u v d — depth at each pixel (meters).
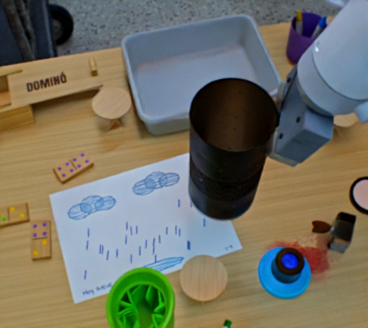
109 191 0.925
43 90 0.979
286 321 0.801
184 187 0.926
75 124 1.003
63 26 1.987
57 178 0.941
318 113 0.488
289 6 2.174
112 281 0.838
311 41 1.003
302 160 0.526
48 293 0.830
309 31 1.073
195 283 0.771
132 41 1.024
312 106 0.484
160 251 0.864
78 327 0.801
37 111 1.022
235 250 0.863
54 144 0.980
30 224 0.881
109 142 0.980
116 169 0.949
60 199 0.918
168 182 0.932
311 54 0.457
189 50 1.080
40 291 0.832
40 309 0.816
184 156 0.960
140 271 0.714
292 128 0.502
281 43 1.105
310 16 1.040
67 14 1.954
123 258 0.859
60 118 1.011
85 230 0.886
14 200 0.919
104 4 2.198
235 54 1.086
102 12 2.173
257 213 0.898
